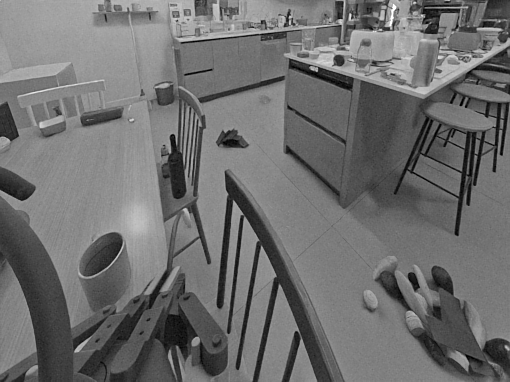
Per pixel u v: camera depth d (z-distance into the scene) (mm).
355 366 787
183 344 127
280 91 3372
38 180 707
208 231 1278
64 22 2466
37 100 1184
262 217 441
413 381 753
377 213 1362
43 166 771
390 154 1651
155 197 631
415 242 1191
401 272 1059
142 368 97
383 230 1259
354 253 1146
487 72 1992
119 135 951
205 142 2132
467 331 822
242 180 1650
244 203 503
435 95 1982
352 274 1056
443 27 2068
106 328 115
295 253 1153
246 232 1267
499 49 1678
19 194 60
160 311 123
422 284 943
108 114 1071
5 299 414
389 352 817
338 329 878
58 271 457
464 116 1235
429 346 798
